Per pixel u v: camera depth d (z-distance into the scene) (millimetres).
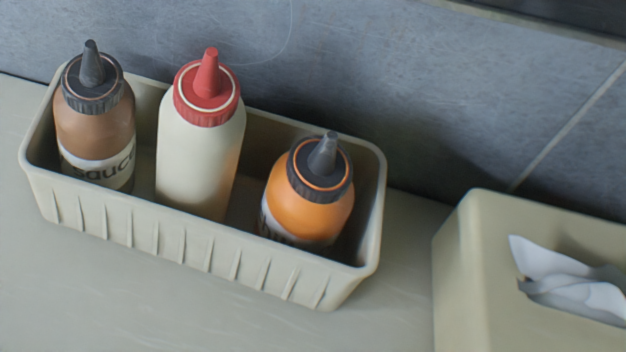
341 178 462
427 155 562
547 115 489
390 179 603
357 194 551
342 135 521
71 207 525
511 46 453
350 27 482
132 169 550
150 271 547
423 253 567
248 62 544
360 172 538
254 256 490
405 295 546
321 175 461
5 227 564
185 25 533
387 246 569
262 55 532
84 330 519
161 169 497
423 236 576
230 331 523
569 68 452
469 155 547
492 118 508
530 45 448
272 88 559
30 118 626
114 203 495
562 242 487
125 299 534
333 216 472
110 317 525
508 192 566
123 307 530
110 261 550
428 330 532
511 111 497
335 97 544
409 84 507
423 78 498
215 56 413
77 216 531
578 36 428
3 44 629
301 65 527
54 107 490
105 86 468
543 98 478
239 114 456
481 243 483
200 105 433
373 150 515
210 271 539
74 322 522
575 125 488
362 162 530
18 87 646
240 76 560
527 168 537
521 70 465
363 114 549
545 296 472
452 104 509
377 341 525
